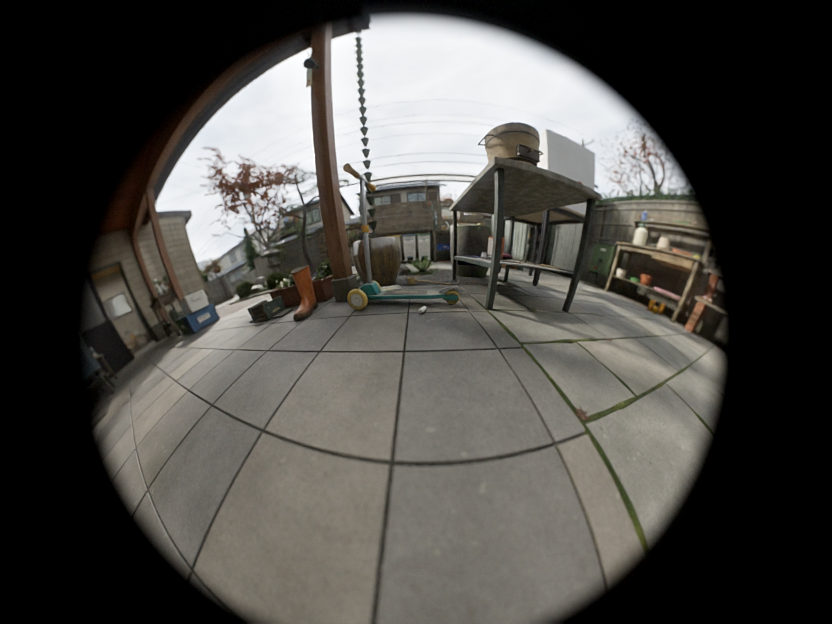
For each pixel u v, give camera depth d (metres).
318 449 0.212
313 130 0.367
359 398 0.309
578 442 0.149
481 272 1.421
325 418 0.265
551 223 1.149
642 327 0.394
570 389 0.246
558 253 1.995
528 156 0.294
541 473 0.137
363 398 0.309
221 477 0.121
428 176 2.435
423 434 0.233
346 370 0.389
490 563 0.062
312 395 0.316
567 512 0.077
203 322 1.069
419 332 0.535
